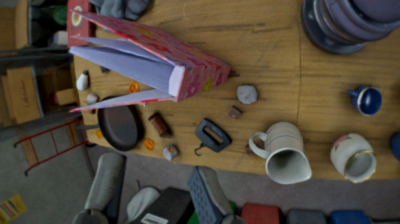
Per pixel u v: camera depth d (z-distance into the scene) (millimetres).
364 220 1072
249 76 494
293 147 344
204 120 564
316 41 362
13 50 960
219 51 507
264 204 1596
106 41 359
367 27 191
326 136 448
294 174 376
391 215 1068
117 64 285
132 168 2190
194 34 520
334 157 392
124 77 670
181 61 256
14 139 1475
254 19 444
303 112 460
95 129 843
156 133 679
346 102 403
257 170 561
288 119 482
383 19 160
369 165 339
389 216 1080
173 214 1542
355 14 191
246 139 548
